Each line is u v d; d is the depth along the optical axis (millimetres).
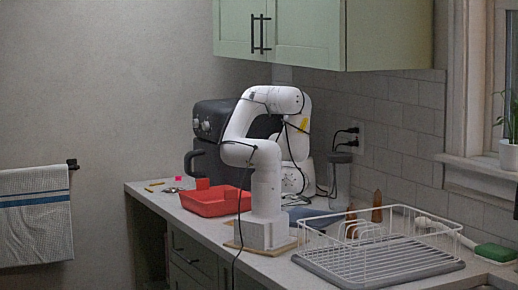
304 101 2204
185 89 2961
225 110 2644
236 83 3056
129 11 2804
